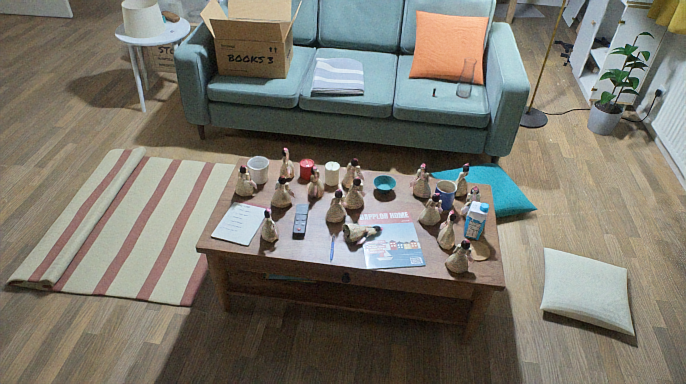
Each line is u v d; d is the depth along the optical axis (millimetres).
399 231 1820
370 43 2950
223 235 1768
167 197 2553
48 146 2868
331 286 1980
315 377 1825
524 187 2729
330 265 1693
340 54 2948
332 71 2732
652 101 3239
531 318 2060
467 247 1603
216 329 1967
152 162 2769
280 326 1989
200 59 2586
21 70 3573
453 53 2680
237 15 2785
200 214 2465
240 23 2461
